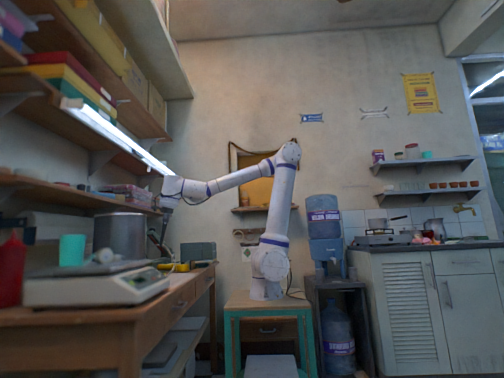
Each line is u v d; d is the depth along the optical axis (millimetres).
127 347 712
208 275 1829
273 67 2656
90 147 1531
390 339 1680
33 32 1106
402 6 2459
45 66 1017
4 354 729
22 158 1125
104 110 1284
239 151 2490
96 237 1169
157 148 2532
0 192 891
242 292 1680
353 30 2704
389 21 2628
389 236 1876
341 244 2031
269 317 1790
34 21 1030
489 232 2245
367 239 1899
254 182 2545
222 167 2465
